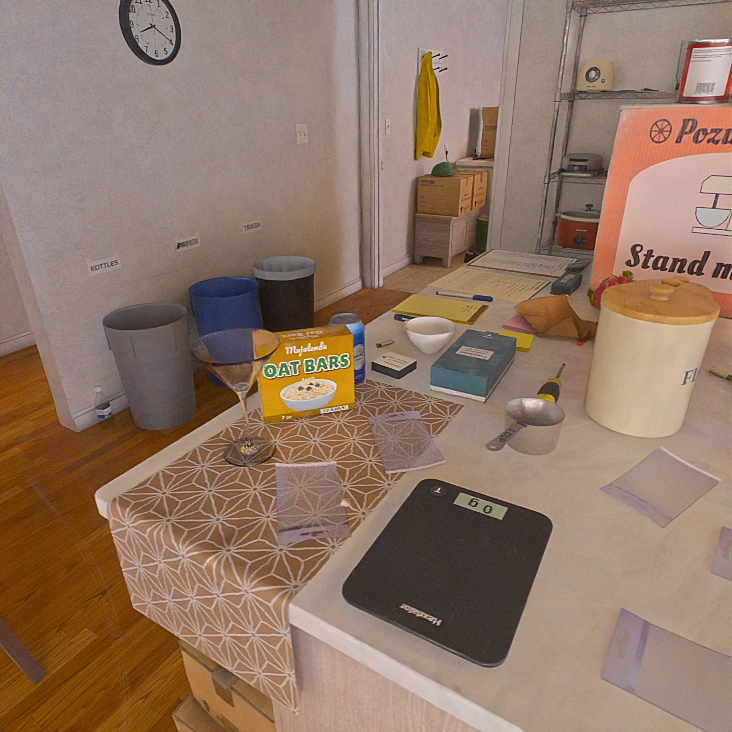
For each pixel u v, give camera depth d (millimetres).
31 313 2303
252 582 570
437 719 530
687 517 652
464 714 463
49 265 2245
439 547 590
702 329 727
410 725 560
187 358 2498
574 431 825
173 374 2437
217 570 593
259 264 3221
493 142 5486
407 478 727
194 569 618
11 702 1378
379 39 3658
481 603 523
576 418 859
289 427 844
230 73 2818
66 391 2435
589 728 435
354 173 3989
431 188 4745
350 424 850
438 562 570
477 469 743
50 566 1785
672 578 570
